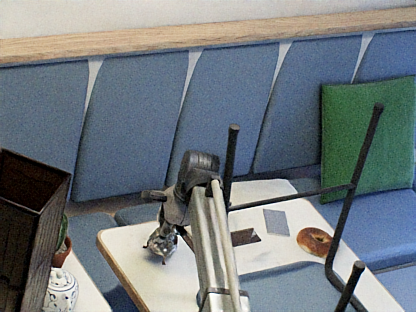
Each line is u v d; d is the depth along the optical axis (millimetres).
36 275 2267
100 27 3100
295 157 3672
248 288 2763
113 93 3163
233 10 3302
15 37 2982
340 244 3002
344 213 2791
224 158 3512
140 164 3350
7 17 2932
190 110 3340
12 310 2252
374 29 3511
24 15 2954
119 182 3345
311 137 3661
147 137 3310
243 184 3437
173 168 3432
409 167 3727
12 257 2187
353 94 3563
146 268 2753
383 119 3614
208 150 3460
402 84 3672
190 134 3389
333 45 3498
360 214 3621
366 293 2870
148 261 2774
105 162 3278
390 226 3608
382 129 3617
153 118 3284
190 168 2490
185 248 2844
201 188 2423
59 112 3103
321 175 3618
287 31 3332
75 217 3294
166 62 3201
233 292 2120
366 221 3599
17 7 2929
